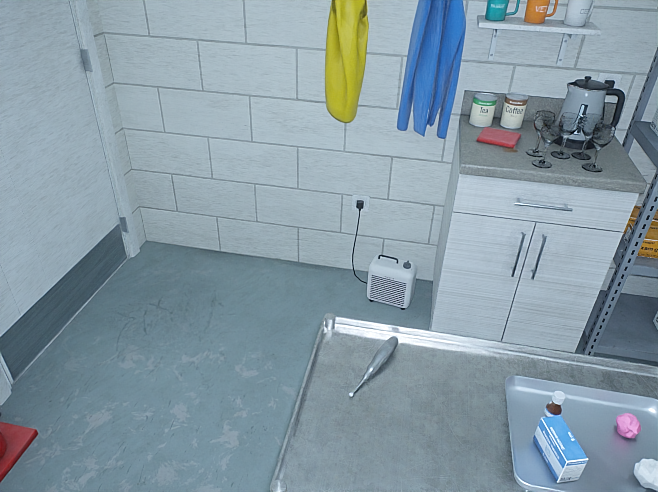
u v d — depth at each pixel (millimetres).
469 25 2033
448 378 1068
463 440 947
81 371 2163
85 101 2293
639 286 2510
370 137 2367
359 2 1949
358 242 2694
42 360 2208
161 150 2626
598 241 1878
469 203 1897
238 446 1889
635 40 1949
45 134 2078
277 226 2741
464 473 892
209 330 2385
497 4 1868
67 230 2289
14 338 2058
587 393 1023
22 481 1757
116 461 1827
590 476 891
